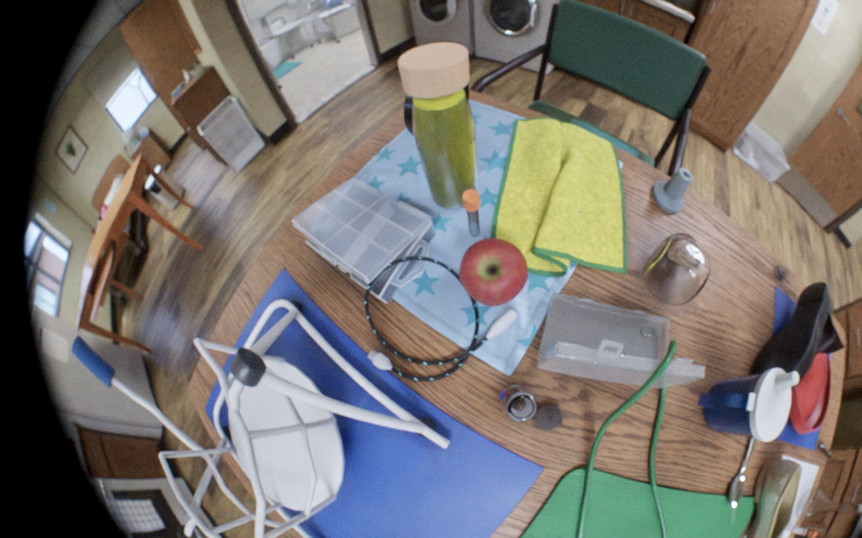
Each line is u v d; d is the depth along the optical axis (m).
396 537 0.161
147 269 1.027
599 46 0.638
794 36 0.480
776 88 1.054
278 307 0.270
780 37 0.572
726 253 0.319
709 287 0.295
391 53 2.011
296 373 0.208
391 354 0.264
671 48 0.506
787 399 0.132
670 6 0.927
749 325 0.266
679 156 0.501
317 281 0.299
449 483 0.201
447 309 0.288
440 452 0.217
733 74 1.032
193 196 1.368
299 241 0.325
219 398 0.196
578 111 1.600
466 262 0.249
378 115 1.588
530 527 0.173
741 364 0.242
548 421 0.228
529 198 0.351
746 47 0.819
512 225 0.332
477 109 0.444
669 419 0.224
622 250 0.318
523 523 0.179
